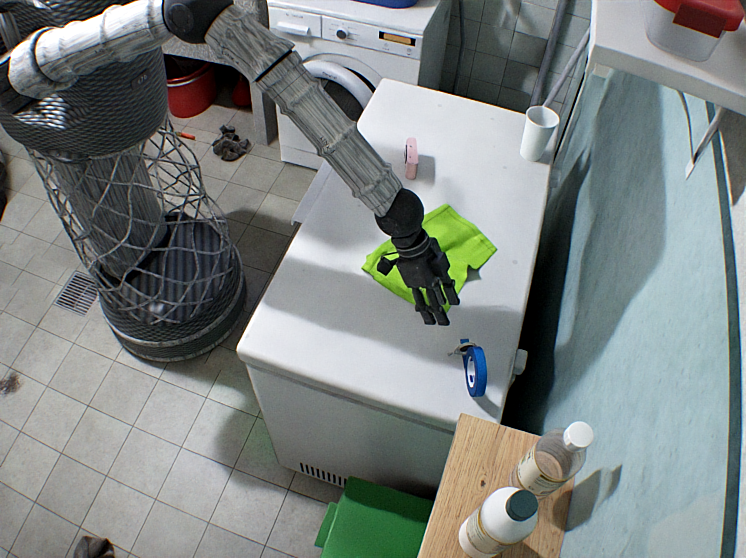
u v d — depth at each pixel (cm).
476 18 237.9
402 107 163.8
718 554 36.8
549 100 191.6
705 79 49.0
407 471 143.6
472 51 252.0
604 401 80.9
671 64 49.8
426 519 138.2
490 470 82.7
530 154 151.1
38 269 227.6
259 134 269.6
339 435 137.8
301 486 183.0
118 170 169.5
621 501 61.0
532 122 142.2
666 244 73.3
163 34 86.8
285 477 184.5
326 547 133.2
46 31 99.0
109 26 88.7
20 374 199.4
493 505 62.9
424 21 193.0
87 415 192.3
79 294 231.5
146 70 125.5
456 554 75.4
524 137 149.1
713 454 43.8
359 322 122.0
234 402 199.0
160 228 203.8
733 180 55.4
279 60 85.7
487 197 144.6
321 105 89.1
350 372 115.3
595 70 157.7
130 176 176.0
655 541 48.5
